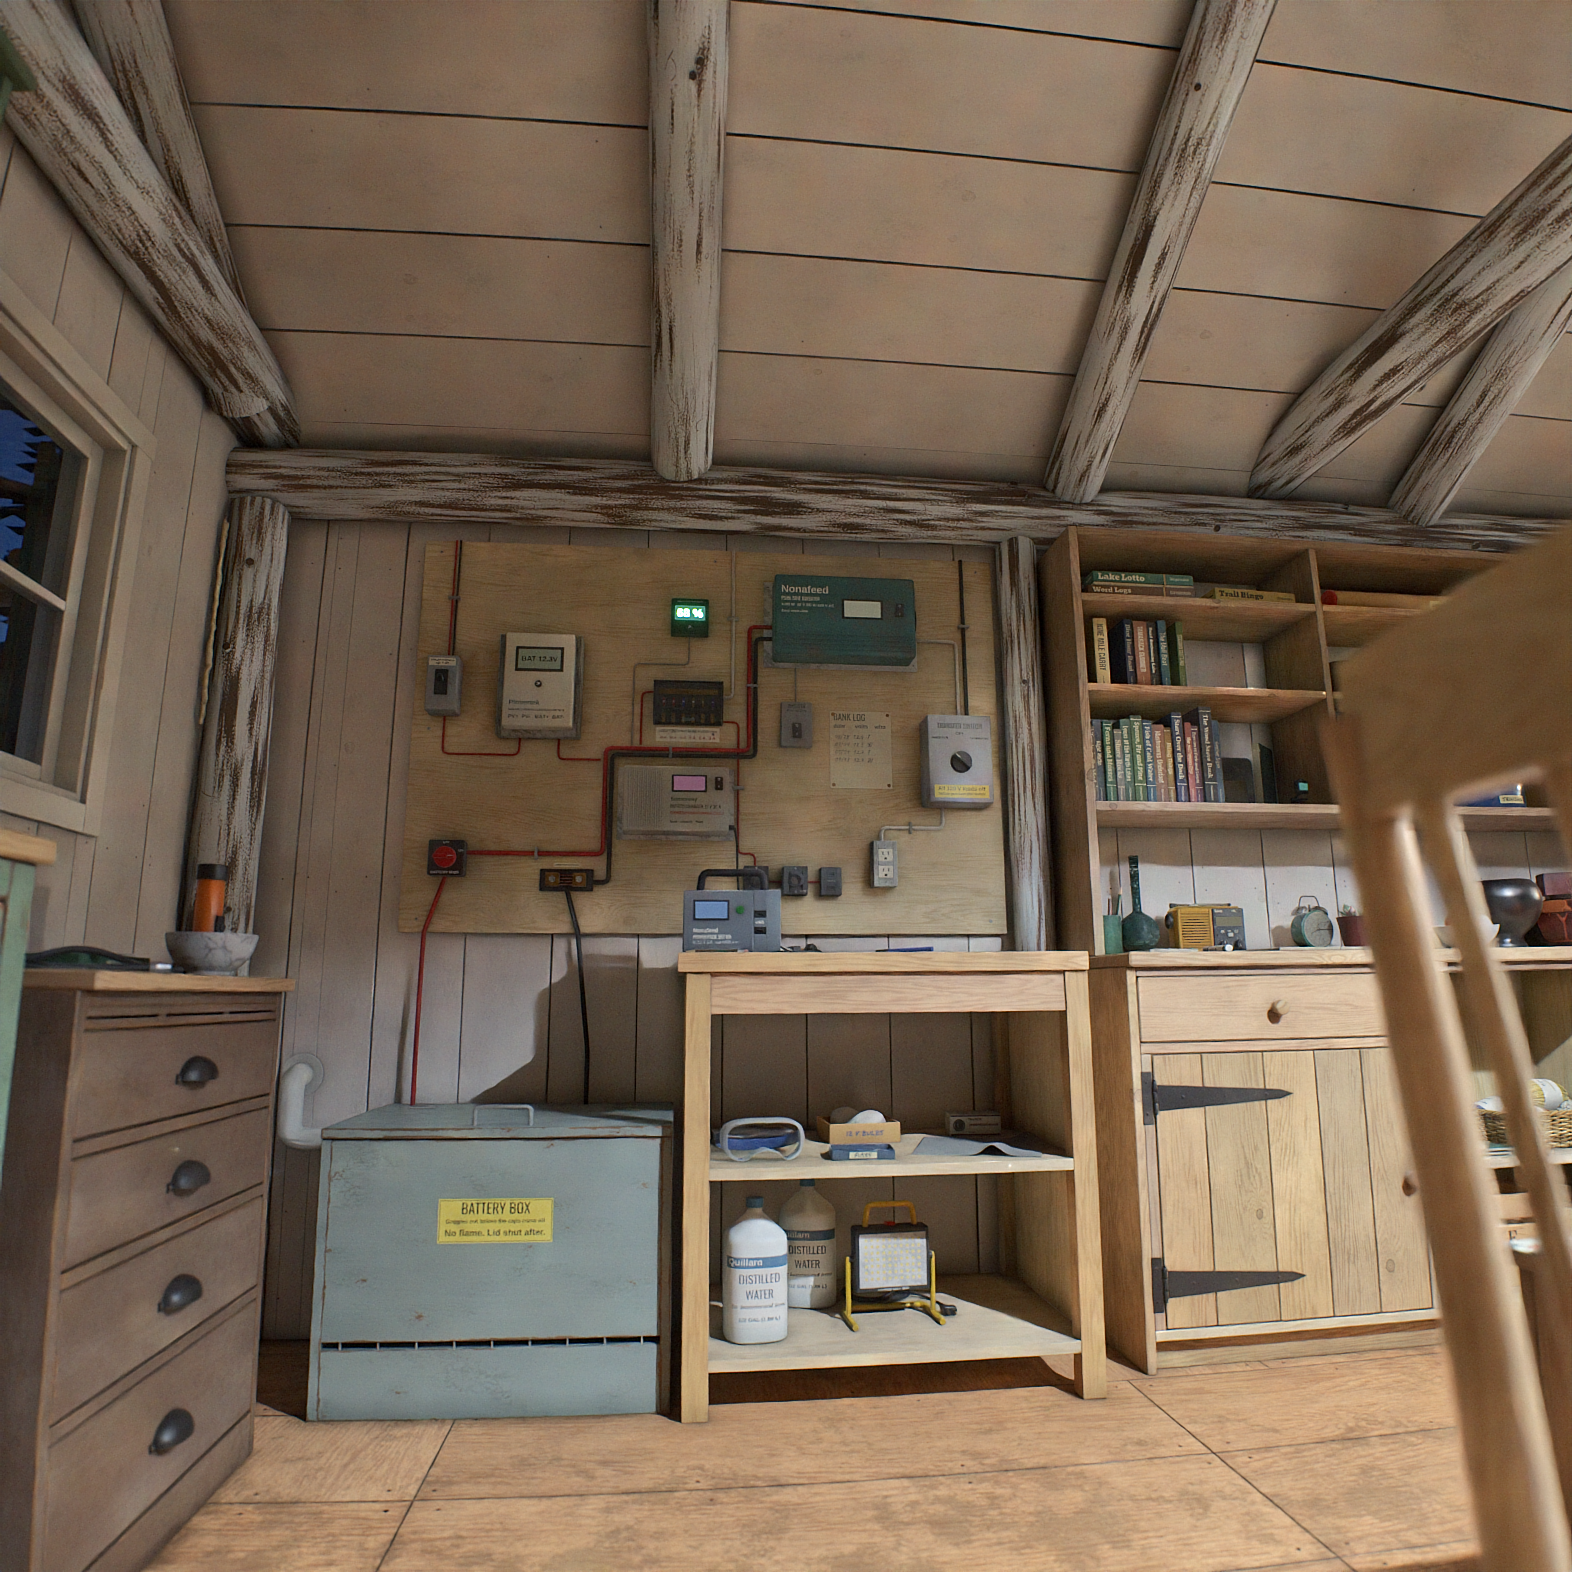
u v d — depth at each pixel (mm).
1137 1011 2028
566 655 2369
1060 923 2404
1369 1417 1659
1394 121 1988
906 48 1860
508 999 2279
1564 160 1641
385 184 1992
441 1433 1649
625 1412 1740
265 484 2325
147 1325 1241
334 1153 1771
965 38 1851
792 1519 1378
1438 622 397
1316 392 2367
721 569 2520
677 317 2112
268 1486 1446
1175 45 1872
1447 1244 418
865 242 2144
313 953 2251
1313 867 2562
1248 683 2644
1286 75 1918
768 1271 1836
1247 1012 2052
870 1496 1443
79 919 1763
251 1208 1570
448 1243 1763
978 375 2403
